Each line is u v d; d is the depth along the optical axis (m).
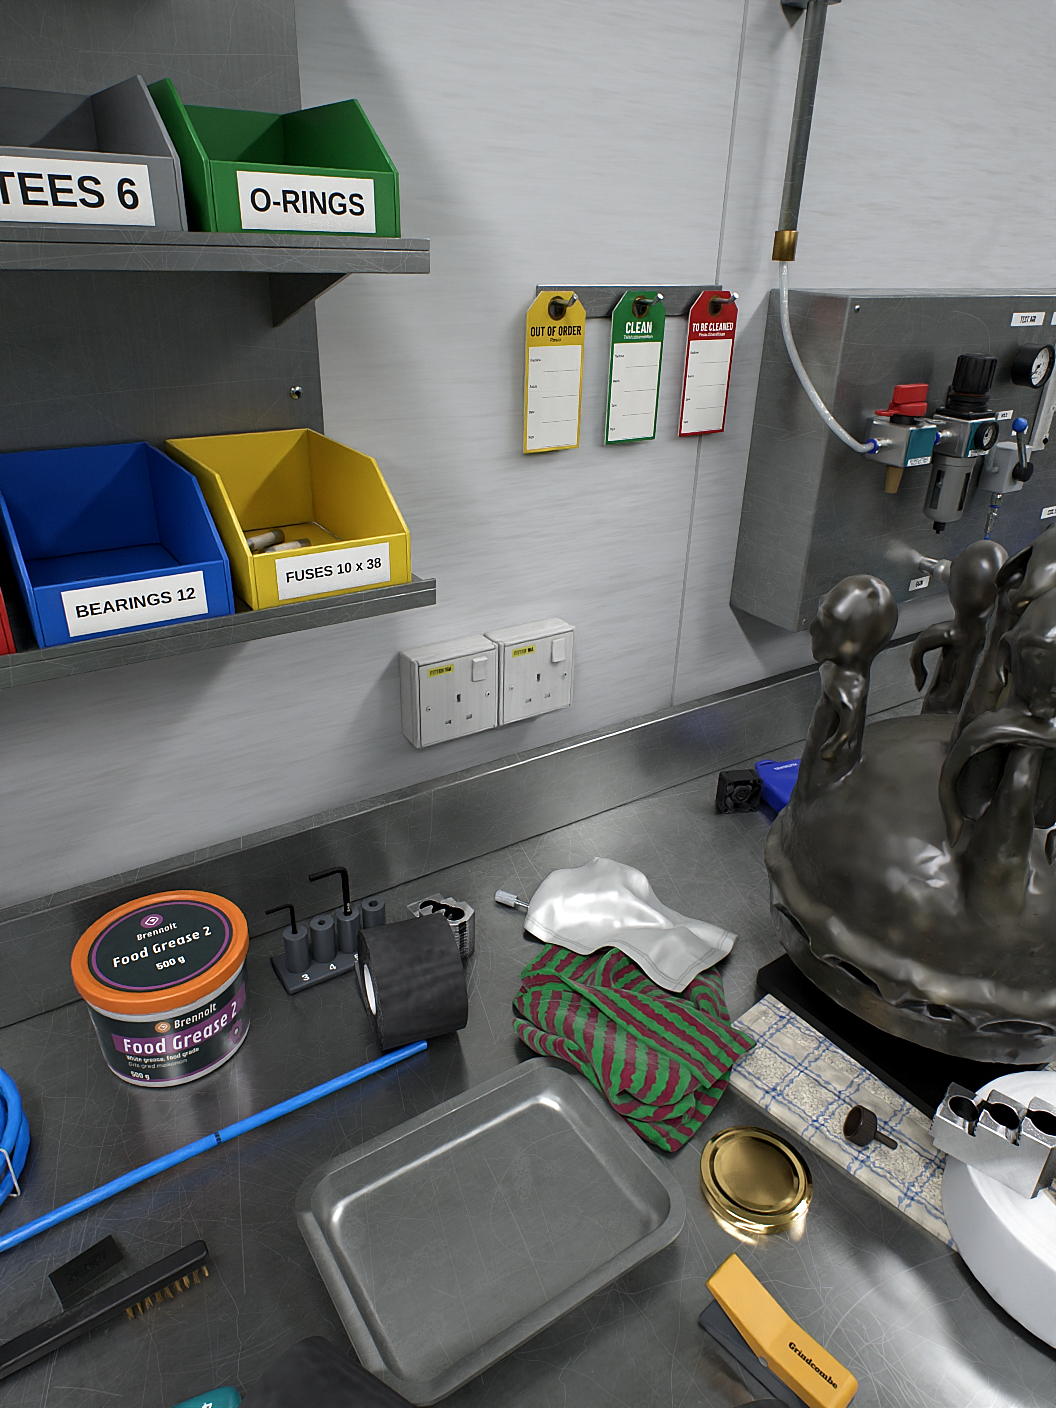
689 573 1.007
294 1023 0.693
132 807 0.753
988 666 0.576
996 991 0.555
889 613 0.582
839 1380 0.463
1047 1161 0.506
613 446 0.883
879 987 0.584
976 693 0.585
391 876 0.833
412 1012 0.636
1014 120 1.015
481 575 0.856
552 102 0.720
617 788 0.959
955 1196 0.551
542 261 0.768
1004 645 0.510
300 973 0.732
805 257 0.924
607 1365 0.490
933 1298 0.526
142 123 0.474
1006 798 0.513
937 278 1.044
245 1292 0.518
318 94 0.628
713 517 0.994
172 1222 0.553
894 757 0.626
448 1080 0.651
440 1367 0.485
